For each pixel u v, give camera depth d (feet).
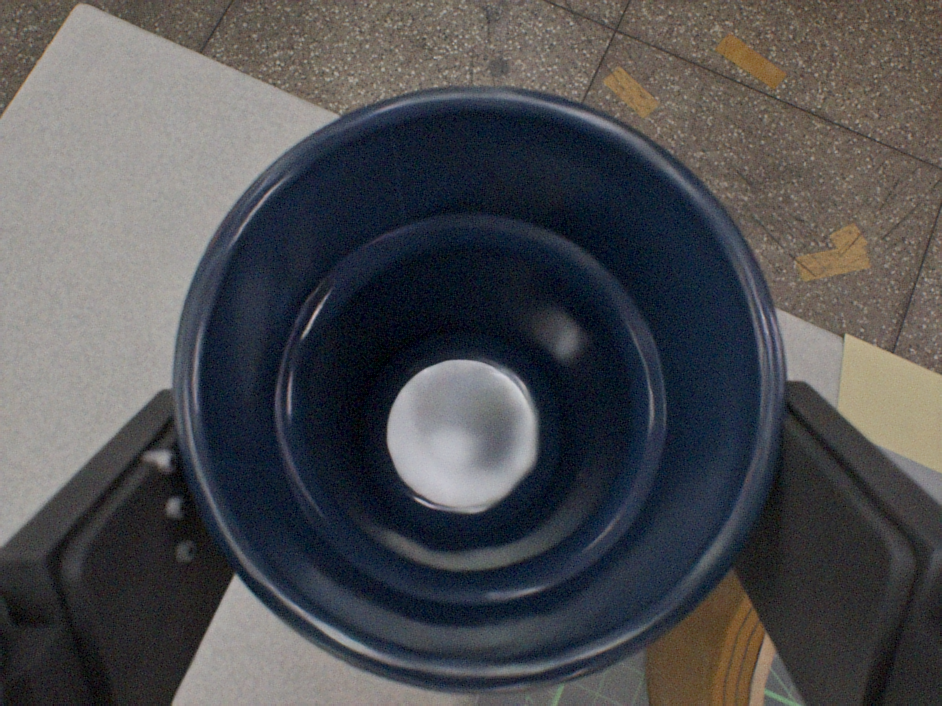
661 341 0.405
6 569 0.207
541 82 3.680
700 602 0.270
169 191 0.713
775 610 0.293
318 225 0.356
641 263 0.381
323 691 0.622
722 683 0.480
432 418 0.656
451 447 0.651
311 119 0.735
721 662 0.483
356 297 0.436
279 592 0.263
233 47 3.654
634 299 0.418
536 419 0.659
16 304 0.683
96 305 0.686
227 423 0.308
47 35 3.627
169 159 0.720
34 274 0.690
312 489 0.395
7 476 0.650
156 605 0.262
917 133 3.704
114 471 0.250
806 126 3.687
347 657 0.260
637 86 3.694
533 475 0.646
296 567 0.293
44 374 0.670
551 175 0.361
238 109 0.734
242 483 0.302
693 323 0.355
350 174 0.334
